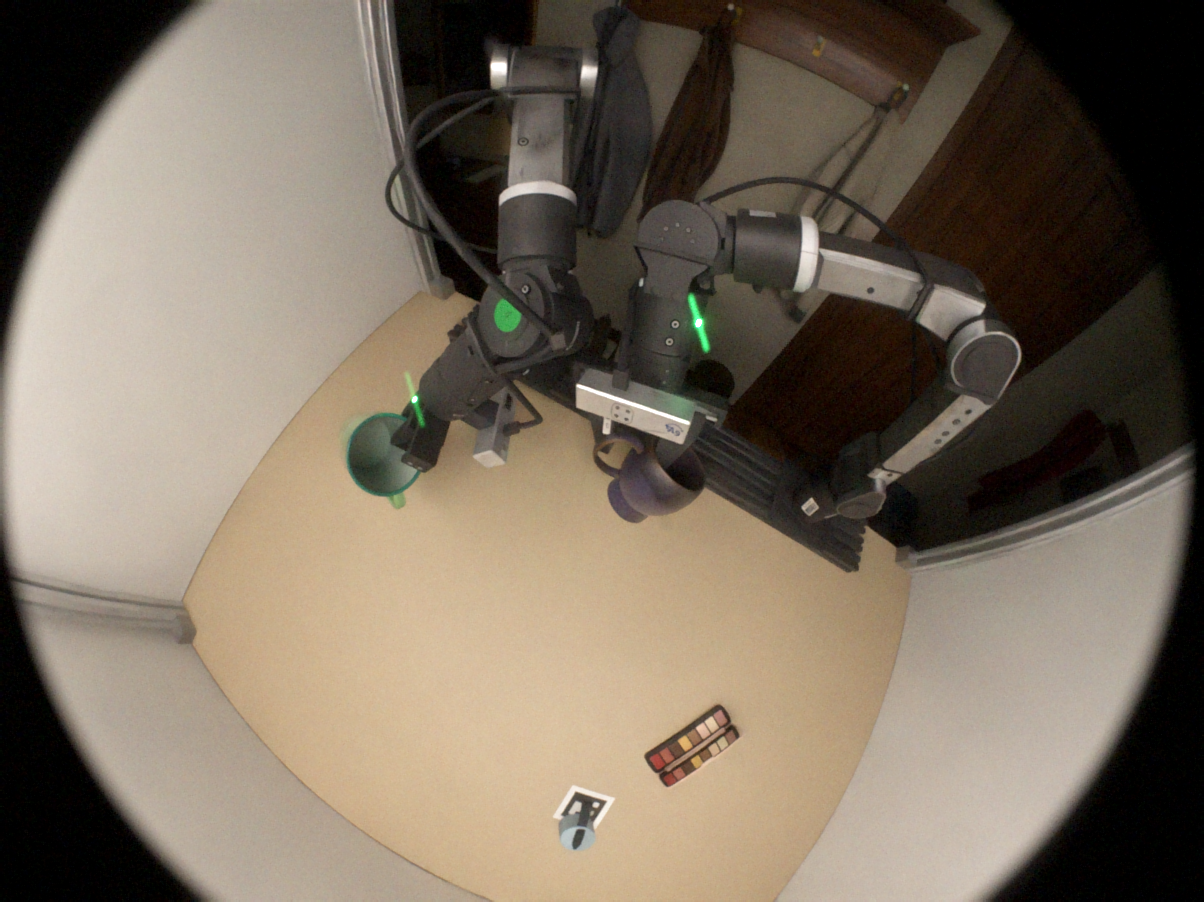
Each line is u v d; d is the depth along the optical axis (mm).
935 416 219
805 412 1494
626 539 474
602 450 357
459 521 451
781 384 1442
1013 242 374
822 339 1134
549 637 404
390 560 412
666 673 399
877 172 499
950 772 165
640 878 239
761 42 408
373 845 200
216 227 187
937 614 386
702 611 442
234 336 292
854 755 339
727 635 430
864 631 445
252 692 268
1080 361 347
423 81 819
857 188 562
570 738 347
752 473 518
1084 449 370
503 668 378
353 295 472
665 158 755
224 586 325
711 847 269
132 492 180
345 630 356
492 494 475
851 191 573
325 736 277
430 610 394
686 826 290
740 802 310
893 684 389
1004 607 249
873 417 1241
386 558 412
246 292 279
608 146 848
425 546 429
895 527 1238
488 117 962
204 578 317
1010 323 535
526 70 152
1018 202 286
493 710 350
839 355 1140
